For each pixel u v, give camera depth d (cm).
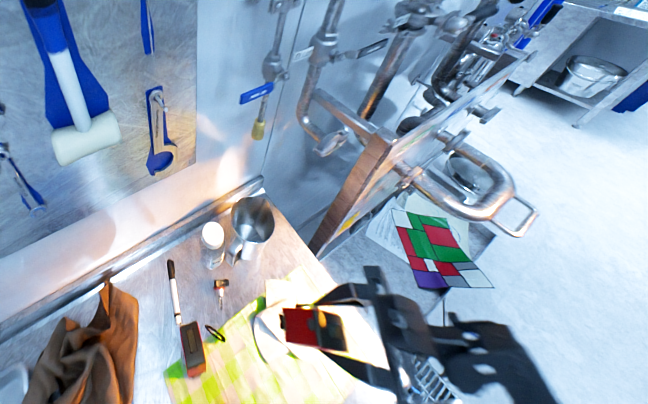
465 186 164.6
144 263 75.6
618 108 236.5
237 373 59.1
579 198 178.2
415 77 117.0
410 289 97.1
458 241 108.9
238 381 58.2
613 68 219.2
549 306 135.5
